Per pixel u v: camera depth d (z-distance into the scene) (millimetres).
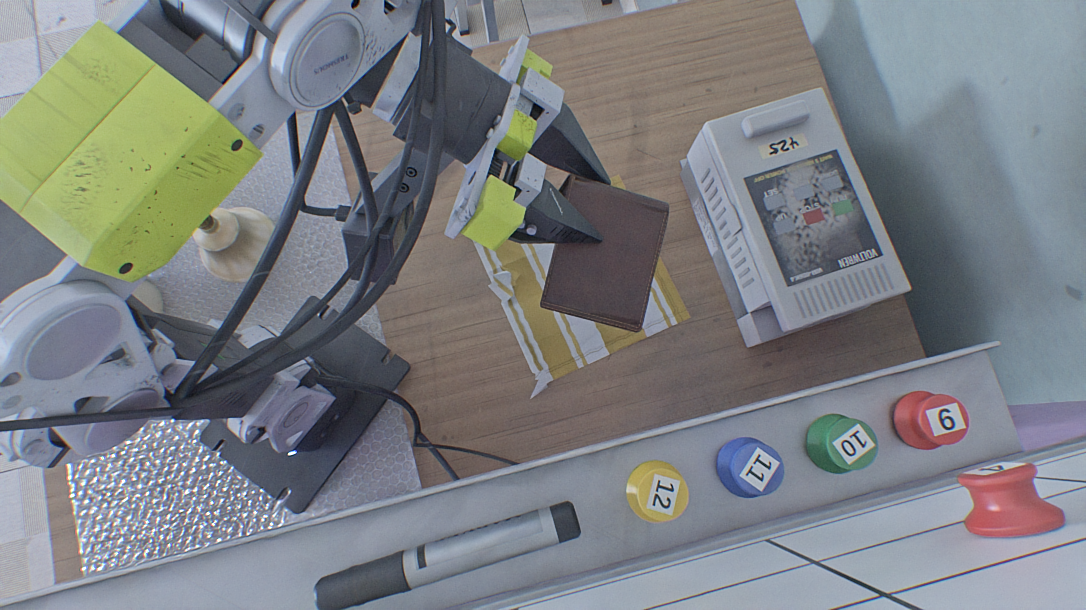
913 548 239
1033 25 518
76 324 234
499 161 372
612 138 687
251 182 672
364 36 269
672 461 332
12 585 1341
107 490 613
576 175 420
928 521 268
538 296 653
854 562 240
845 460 312
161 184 236
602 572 311
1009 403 645
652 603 254
